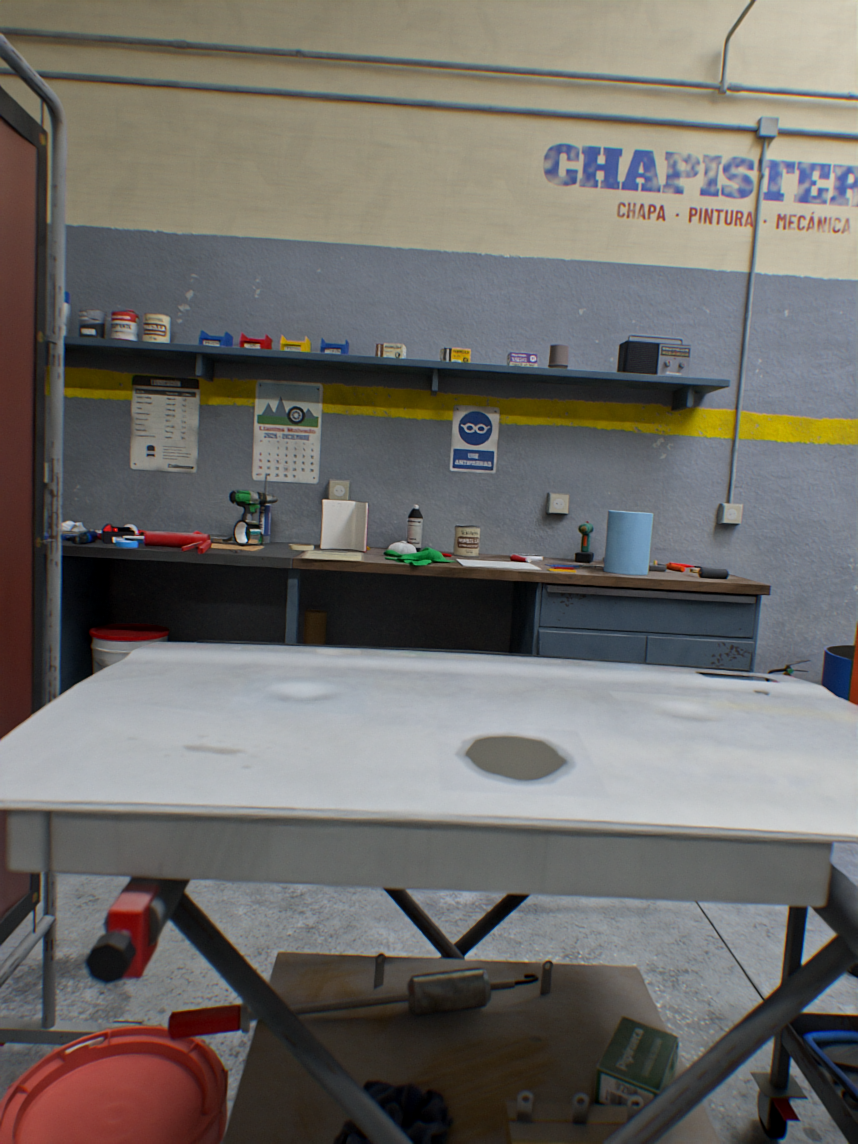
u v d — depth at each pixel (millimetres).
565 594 3015
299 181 3505
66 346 3381
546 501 3678
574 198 3543
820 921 2322
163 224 3508
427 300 3571
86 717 869
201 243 3521
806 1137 1518
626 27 3475
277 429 3609
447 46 3464
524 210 3543
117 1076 1252
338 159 3500
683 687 1148
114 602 3673
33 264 1319
